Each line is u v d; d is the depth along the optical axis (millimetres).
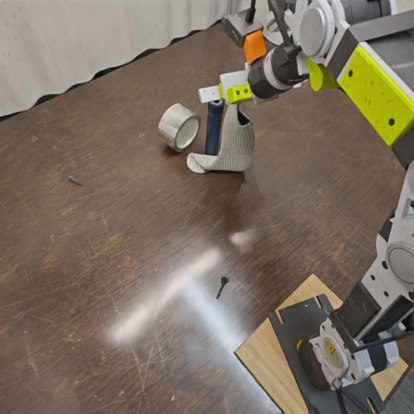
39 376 531
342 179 777
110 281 618
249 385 541
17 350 549
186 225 689
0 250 638
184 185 742
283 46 359
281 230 696
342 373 419
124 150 785
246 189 746
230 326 588
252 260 657
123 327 577
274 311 582
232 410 522
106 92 886
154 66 954
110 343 563
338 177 779
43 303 591
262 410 524
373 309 320
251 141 651
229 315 598
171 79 929
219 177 759
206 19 1040
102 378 535
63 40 788
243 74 464
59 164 753
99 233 669
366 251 682
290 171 780
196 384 538
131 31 902
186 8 968
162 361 553
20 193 707
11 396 515
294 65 364
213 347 569
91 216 688
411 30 270
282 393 525
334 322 401
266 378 535
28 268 623
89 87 892
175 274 633
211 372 548
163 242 666
